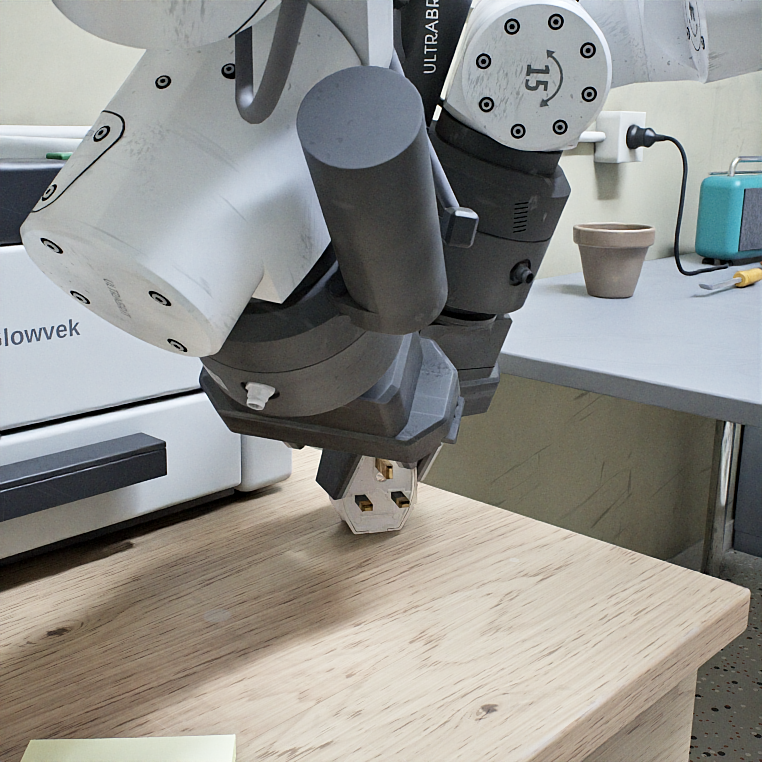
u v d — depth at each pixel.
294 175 0.296
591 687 0.444
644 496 2.059
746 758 1.619
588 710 0.428
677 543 2.217
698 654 0.504
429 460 0.621
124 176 0.271
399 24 0.480
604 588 0.539
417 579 0.546
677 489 2.168
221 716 0.418
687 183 1.956
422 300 0.332
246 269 0.289
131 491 0.576
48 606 0.509
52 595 0.520
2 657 0.460
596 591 0.536
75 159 0.282
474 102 0.451
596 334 1.197
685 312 1.350
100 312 0.316
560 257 1.678
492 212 0.492
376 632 0.489
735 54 0.466
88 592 0.524
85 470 0.523
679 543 2.225
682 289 1.542
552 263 1.663
